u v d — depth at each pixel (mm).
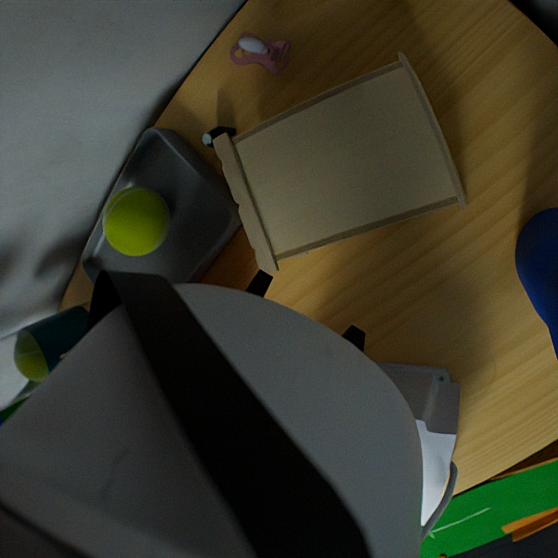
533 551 1175
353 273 318
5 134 237
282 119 250
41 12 172
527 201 241
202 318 59
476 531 1282
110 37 240
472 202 261
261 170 268
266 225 278
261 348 56
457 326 290
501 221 255
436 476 249
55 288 507
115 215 317
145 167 369
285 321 64
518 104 223
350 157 237
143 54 284
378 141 226
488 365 285
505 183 246
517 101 223
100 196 423
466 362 294
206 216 352
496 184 249
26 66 202
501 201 251
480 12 211
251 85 310
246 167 272
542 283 171
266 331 60
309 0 265
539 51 201
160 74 324
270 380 52
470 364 292
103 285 71
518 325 267
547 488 1051
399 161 223
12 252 362
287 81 296
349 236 252
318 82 286
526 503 1125
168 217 347
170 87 353
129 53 271
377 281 311
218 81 322
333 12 261
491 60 222
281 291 352
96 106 298
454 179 209
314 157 248
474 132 246
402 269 299
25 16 165
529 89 215
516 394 279
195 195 351
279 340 59
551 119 214
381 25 249
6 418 411
